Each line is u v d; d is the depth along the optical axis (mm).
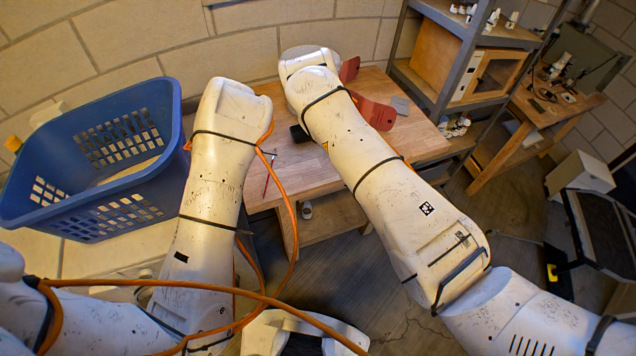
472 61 764
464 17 721
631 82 1101
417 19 948
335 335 159
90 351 122
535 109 1004
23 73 483
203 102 293
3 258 84
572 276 1352
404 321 1265
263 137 327
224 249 292
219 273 281
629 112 1182
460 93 908
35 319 92
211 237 279
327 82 346
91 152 656
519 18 1081
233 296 328
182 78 813
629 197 1822
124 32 583
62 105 622
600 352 79
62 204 377
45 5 395
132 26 582
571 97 1163
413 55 1025
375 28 933
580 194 923
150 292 718
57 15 433
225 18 701
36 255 547
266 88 960
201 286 186
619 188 1894
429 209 252
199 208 279
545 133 1902
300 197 720
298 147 788
